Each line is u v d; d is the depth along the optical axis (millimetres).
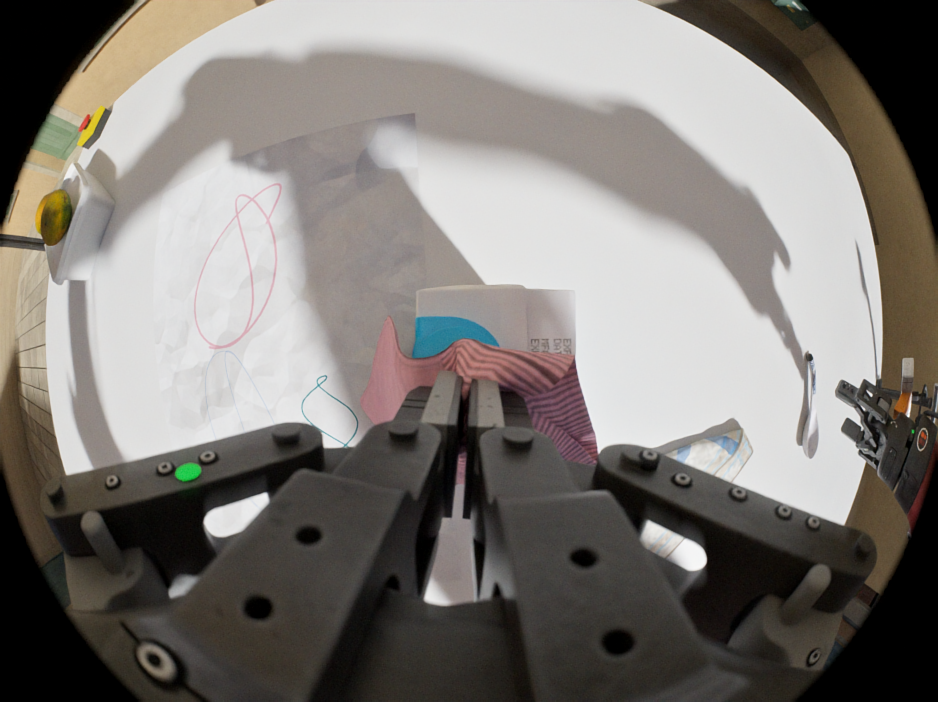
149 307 242
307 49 232
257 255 246
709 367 269
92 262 224
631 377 266
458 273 255
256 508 259
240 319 249
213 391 251
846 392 179
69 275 179
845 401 181
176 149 231
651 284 262
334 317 253
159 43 538
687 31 245
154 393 247
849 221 276
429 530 54
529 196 254
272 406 254
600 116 251
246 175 241
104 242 230
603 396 265
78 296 229
